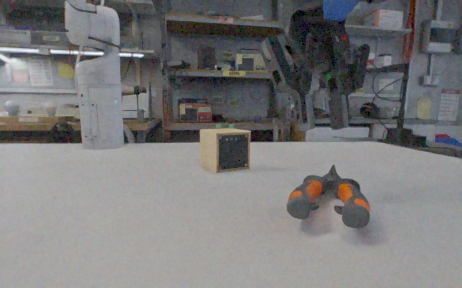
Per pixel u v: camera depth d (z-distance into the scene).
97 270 0.164
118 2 1.746
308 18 0.290
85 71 0.584
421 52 2.425
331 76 0.304
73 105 1.894
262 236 0.210
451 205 0.283
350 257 0.182
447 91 2.545
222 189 0.328
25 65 1.895
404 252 0.189
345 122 0.291
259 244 0.198
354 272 0.165
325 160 0.518
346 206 0.201
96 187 0.330
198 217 0.244
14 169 0.417
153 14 1.967
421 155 0.588
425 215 0.255
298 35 0.287
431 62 2.451
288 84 0.275
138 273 0.162
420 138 1.352
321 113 1.978
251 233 0.215
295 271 0.166
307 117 0.282
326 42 0.295
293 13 0.285
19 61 1.885
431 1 2.376
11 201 0.279
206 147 0.430
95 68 0.584
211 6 2.055
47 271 0.163
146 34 2.004
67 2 0.543
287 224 0.232
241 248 0.192
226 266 0.170
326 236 0.211
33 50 1.729
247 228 0.223
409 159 0.539
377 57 2.366
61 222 0.231
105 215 0.246
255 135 2.277
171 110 2.113
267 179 0.376
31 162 0.469
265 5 2.126
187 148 0.646
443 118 2.583
